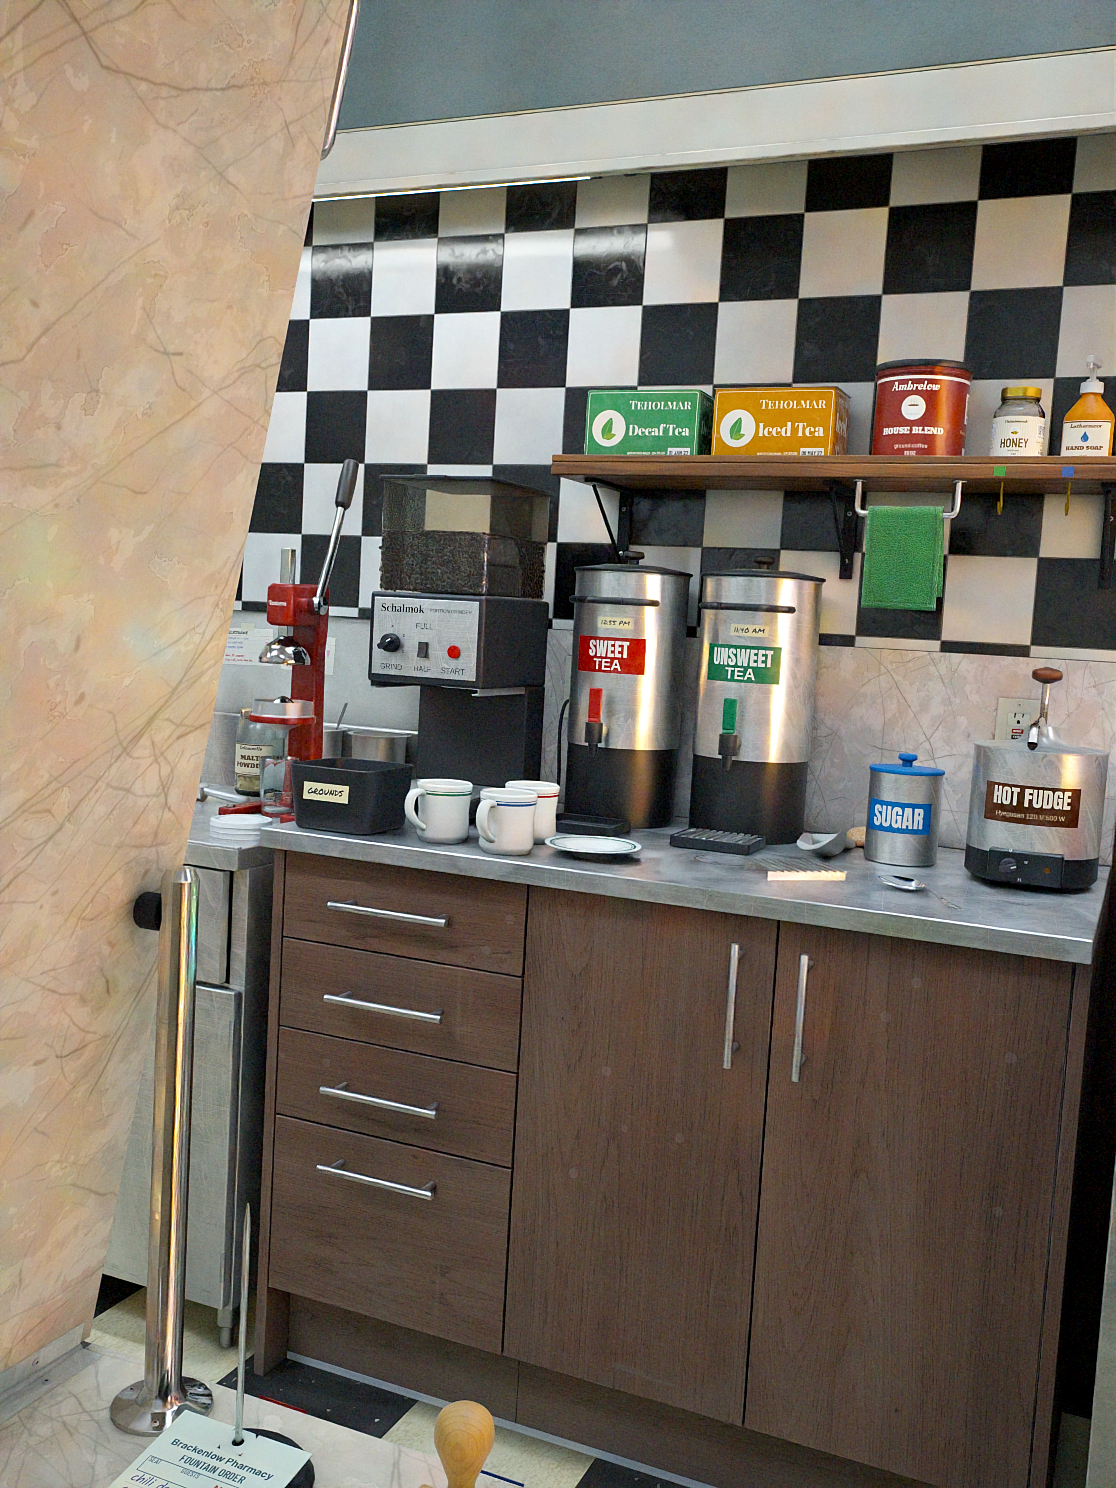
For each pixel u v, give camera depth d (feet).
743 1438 6.448
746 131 6.871
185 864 7.203
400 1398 7.165
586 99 7.201
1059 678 6.460
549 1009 6.483
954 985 5.717
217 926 7.108
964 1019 5.709
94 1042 2.664
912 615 7.564
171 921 2.591
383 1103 6.722
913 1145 5.827
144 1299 8.027
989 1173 5.707
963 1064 5.722
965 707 7.469
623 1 7.088
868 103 6.625
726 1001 6.125
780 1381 6.132
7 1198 2.563
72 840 2.444
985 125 6.400
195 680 2.629
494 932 6.577
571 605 8.384
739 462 7.205
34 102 1.945
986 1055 5.682
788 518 7.810
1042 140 6.521
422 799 6.746
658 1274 6.340
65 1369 2.825
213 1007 7.150
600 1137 6.416
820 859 6.916
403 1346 7.184
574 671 7.704
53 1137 2.634
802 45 6.735
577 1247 6.500
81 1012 2.603
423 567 7.460
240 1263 7.352
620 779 7.553
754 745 7.223
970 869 6.556
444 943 6.692
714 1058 6.164
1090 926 5.632
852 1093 5.919
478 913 6.606
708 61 6.928
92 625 2.337
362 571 8.970
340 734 8.805
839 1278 5.994
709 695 7.342
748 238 7.805
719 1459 6.503
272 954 7.110
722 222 7.861
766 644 7.173
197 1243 7.287
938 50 6.482
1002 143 7.232
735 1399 6.224
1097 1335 7.414
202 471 2.479
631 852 6.802
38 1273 2.713
